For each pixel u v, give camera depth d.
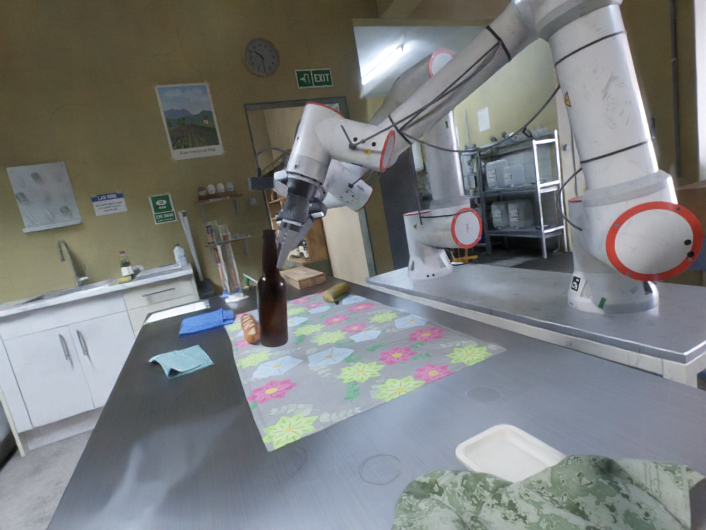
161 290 2.544
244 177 3.231
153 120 2.933
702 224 1.256
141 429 0.623
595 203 0.581
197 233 3.122
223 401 0.667
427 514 0.328
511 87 5.086
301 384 0.674
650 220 0.540
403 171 3.861
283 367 0.762
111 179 2.857
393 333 0.834
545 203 5.026
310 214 0.847
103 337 2.434
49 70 2.661
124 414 0.689
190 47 2.992
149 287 2.514
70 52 2.698
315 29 3.364
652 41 1.721
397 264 3.922
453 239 1.069
